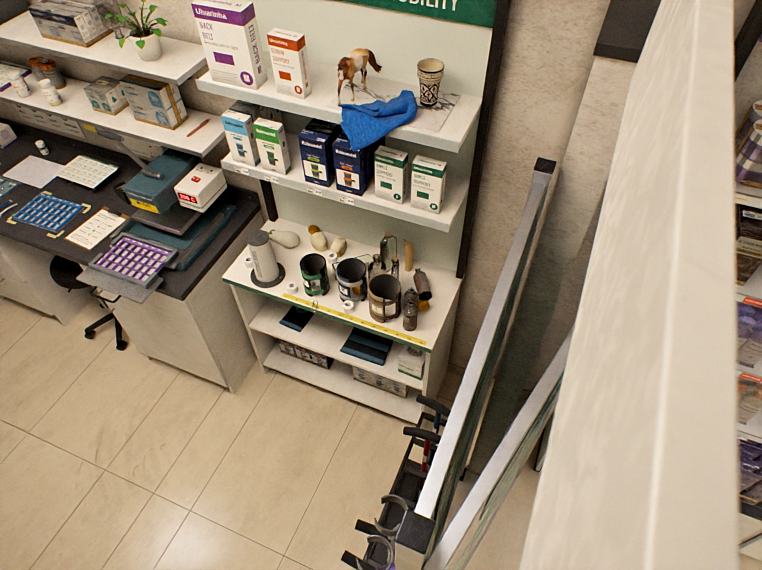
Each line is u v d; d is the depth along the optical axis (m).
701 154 0.212
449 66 1.601
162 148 2.426
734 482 0.128
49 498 2.488
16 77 2.191
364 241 2.366
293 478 2.546
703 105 0.234
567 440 0.269
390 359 2.430
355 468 2.577
